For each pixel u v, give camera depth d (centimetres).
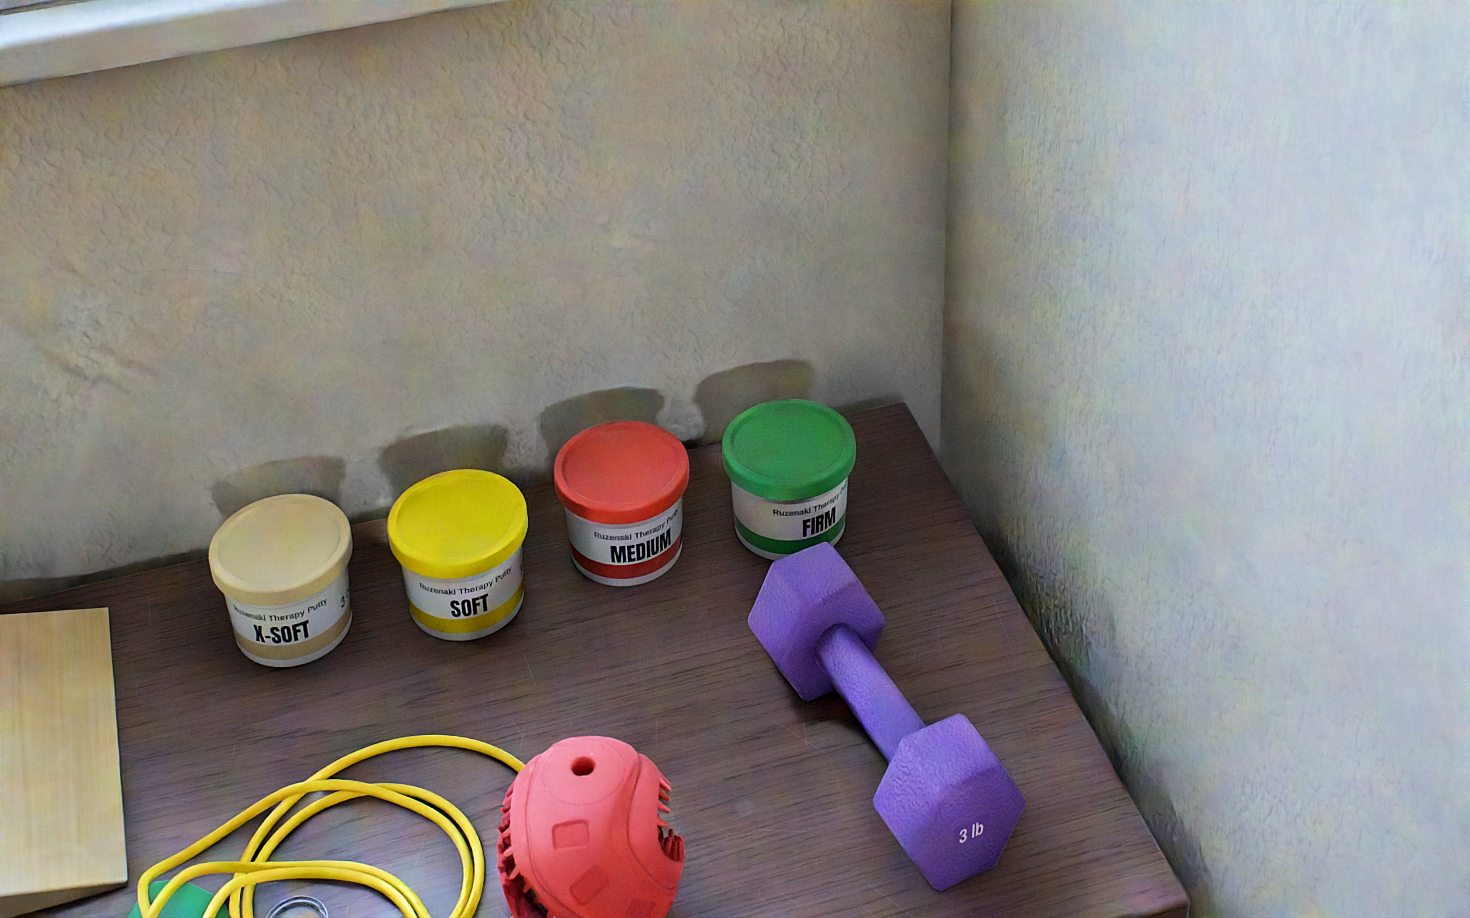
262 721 108.4
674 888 93.7
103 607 115.9
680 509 116.0
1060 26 103.0
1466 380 72.8
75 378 112.9
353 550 119.1
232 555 110.7
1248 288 87.9
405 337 117.8
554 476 114.8
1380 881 84.9
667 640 112.1
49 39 100.6
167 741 107.4
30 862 99.5
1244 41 84.7
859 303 125.9
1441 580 76.6
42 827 101.4
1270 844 94.5
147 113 106.9
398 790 103.6
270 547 111.1
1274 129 83.4
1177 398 96.6
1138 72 95.0
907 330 128.0
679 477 114.2
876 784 103.3
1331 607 85.2
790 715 107.3
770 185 120.1
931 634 111.8
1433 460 75.8
